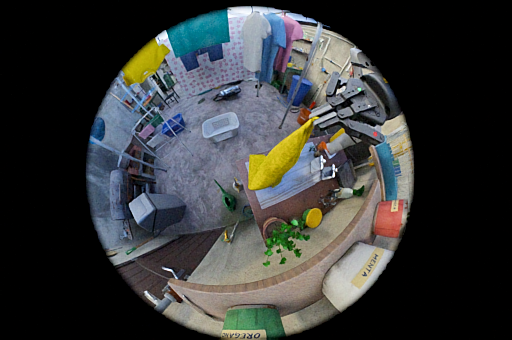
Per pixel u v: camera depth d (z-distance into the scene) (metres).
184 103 1.755
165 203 0.821
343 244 0.071
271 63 0.381
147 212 0.497
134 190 0.709
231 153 1.387
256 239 0.561
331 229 0.292
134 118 0.819
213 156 1.378
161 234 1.045
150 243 0.561
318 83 0.963
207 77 0.835
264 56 0.359
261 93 1.752
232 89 1.481
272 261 0.291
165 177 1.299
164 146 1.446
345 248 0.068
